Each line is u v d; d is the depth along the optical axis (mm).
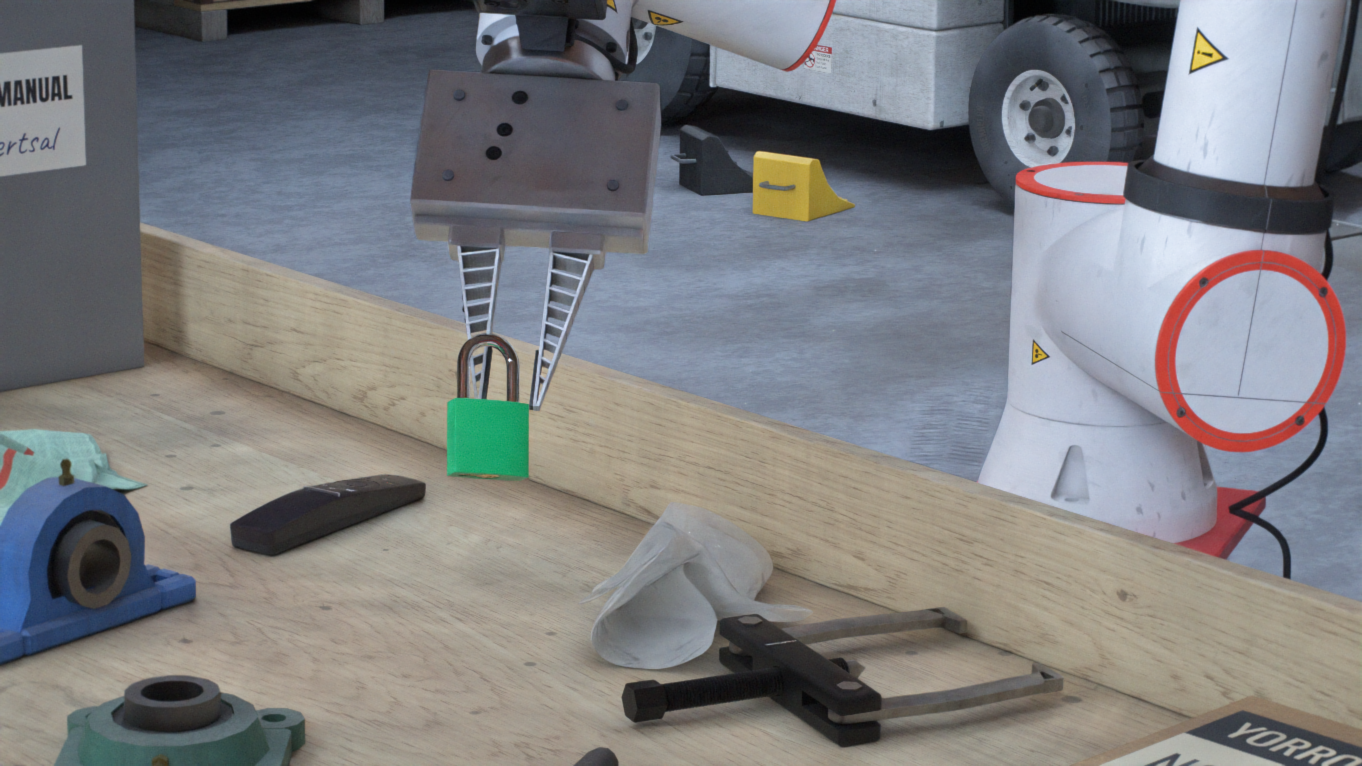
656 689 1832
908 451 5704
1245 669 1825
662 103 8467
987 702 1848
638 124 1725
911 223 7518
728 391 6075
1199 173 1886
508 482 2293
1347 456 5708
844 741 1810
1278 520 5341
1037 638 1944
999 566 1959
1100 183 2046
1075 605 1917
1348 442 5793
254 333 2535
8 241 2486
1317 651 1784
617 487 2224
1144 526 2039
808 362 6288
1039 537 1930
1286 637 1799
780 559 2108
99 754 1724
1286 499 5455
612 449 2222
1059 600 1926
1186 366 1879
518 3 1684
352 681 1903
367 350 2423
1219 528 2082
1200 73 1881
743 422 2115
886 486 2023
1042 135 7522
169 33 10026
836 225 7487
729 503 2138
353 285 6857
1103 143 7351
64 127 2497
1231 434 1898
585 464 2247
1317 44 1872
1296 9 1860
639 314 6643
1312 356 1900
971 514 1970
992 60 7561
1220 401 1890
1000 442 2087
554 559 2128
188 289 2598
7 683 1893
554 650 1959
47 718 1840
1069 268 1993
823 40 7964
